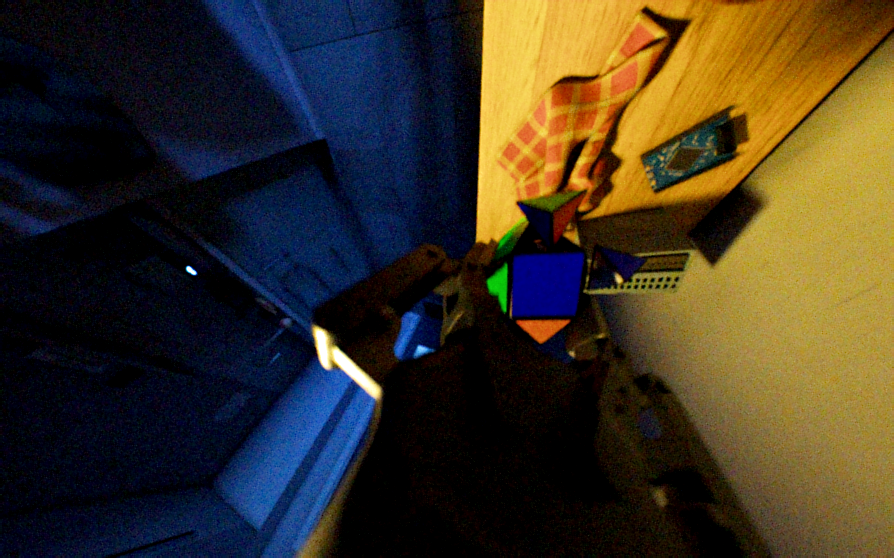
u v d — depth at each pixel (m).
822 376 0.146
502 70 0.223
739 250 0.221
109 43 0.542
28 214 0.490
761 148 0.197
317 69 0.951
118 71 0.563
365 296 0.058
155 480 1.194
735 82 0.174
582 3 0.173
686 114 0.199
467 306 0.068
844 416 0.133
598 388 0.059
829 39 0.145
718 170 0.220
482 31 0.691
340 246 1.559
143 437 1.119
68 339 0.809
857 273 0.140
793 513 0.145
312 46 0.889
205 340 1.303
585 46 0.190
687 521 0.050
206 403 1.372
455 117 0.914
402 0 0.697
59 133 0.468
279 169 1.053
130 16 0.561
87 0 0.502
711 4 0.152
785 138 0.197
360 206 1.553
